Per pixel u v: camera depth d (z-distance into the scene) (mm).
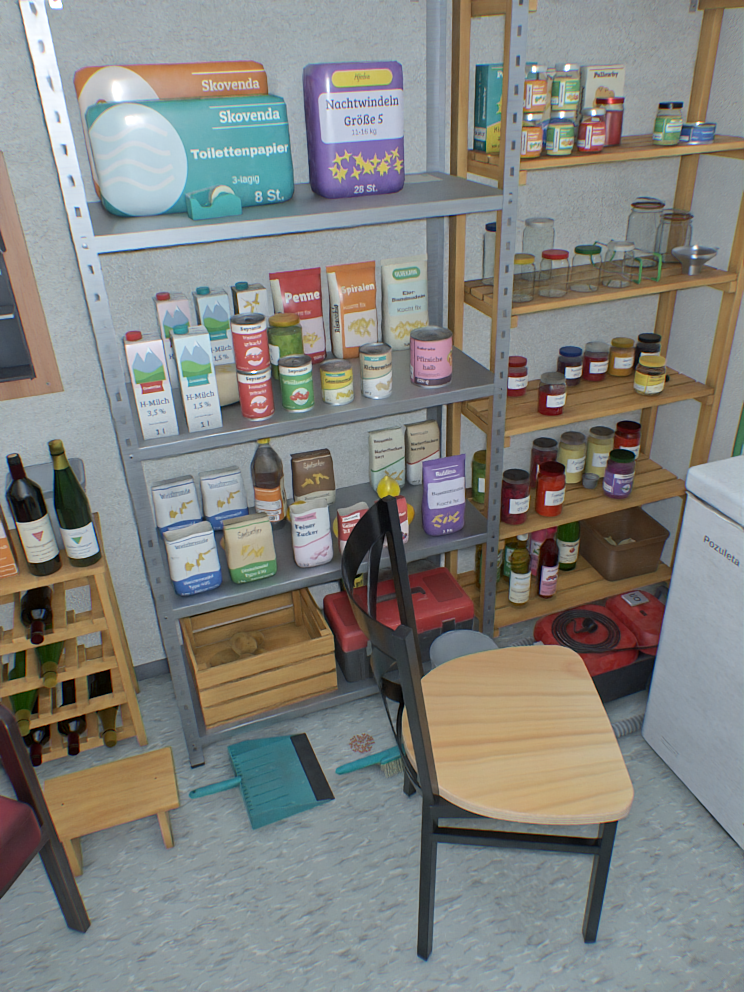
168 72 1563
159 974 1628
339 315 1975
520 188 2085
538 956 1635
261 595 1906
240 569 1886
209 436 1662
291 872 1817
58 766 2110
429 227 2038
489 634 2262
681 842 1853
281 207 1599
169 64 1562
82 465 1937
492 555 2119
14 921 1738
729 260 2175
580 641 2166
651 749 2095
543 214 2145
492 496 2021
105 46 1612
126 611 2257
